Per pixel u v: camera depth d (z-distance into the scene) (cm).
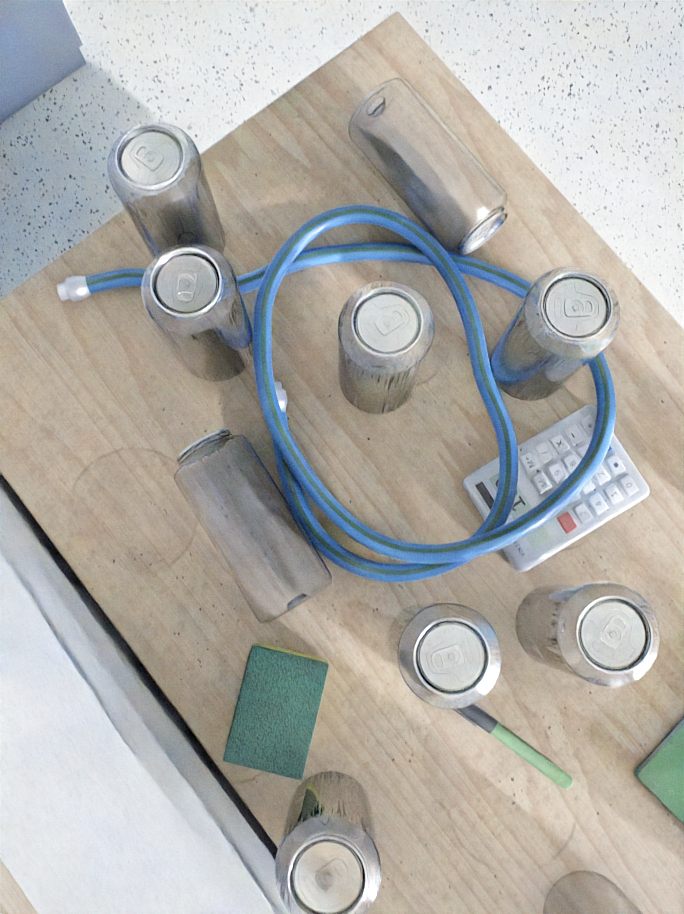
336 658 74.2
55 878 39.2
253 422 77.6
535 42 165.5
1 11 141.3
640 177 160.8
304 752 69.9
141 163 64.5
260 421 77.7
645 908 70.8
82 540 75.9
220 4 167.0
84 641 67.9
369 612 74.8
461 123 82.5
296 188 81.4
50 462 77.1
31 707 50.1
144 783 57.8
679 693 73.6
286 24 166.3
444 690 58.2
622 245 158.6
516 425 77.6
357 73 83.4
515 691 73.7
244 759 69.7
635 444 77.2
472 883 71.1
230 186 81.5
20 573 65.6
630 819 71.9
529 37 165.7
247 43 165.6
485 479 74.8
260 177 81.6
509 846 71.6
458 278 76.8
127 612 74.8
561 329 62.3
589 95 163.6
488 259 80.2
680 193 160.3
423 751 72.9
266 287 75.9
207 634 74.5
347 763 72.7
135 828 51.2
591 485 74.9
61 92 164.0
